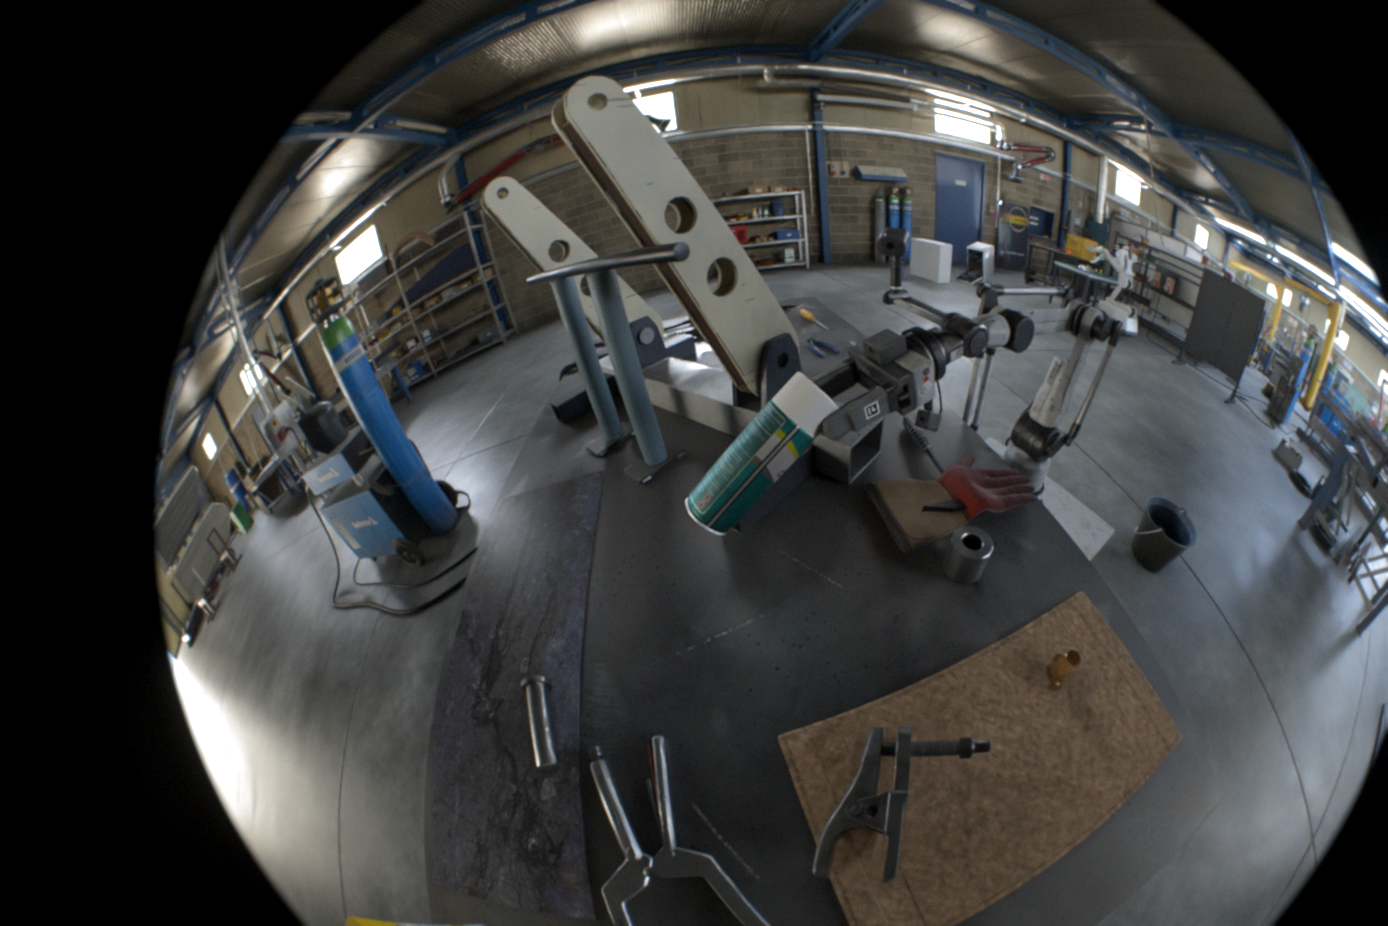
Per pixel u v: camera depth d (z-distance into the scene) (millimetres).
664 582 545
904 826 296
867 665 436
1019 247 6576
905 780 299
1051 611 448
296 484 3013
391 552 1573
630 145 282
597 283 477
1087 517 767
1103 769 285
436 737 348
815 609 498
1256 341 3633
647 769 357
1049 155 4605
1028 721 352
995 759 330
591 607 519
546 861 260
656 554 584
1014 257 6738
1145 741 289
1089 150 4352
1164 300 3698
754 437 377
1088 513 775
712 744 380
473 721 377
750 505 411
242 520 2584
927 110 4061
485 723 377
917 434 728
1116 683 355
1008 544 543
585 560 581
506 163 3304
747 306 559
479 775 322
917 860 267
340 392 2784
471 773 322
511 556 598
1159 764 260
